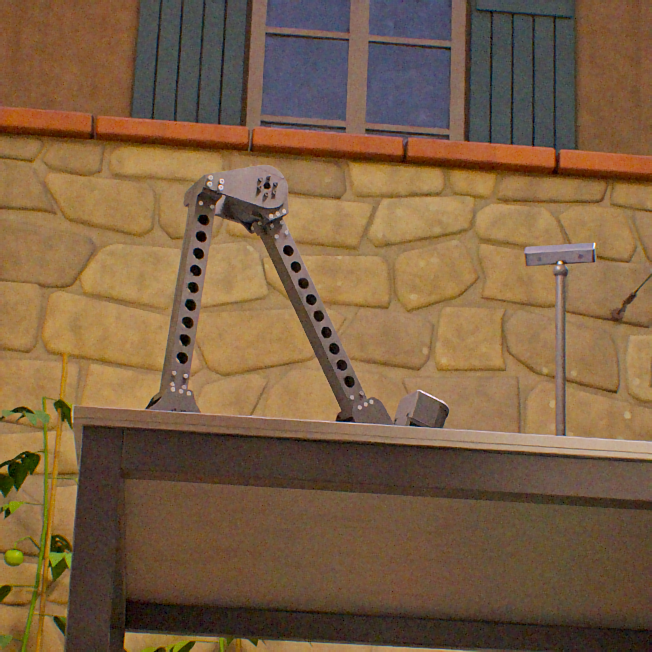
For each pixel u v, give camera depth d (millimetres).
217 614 2917
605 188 4578
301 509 2178
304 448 1851
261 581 2673
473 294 4466
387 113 7389
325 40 7458
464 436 1860
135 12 7417
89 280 4370
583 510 2122
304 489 2073
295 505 2158
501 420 4366
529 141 7380
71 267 4375
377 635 2933
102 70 7325
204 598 2842
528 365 4416
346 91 7398
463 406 4367
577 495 1865
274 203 2656
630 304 4488
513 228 4518
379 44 7477
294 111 7351
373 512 2178
